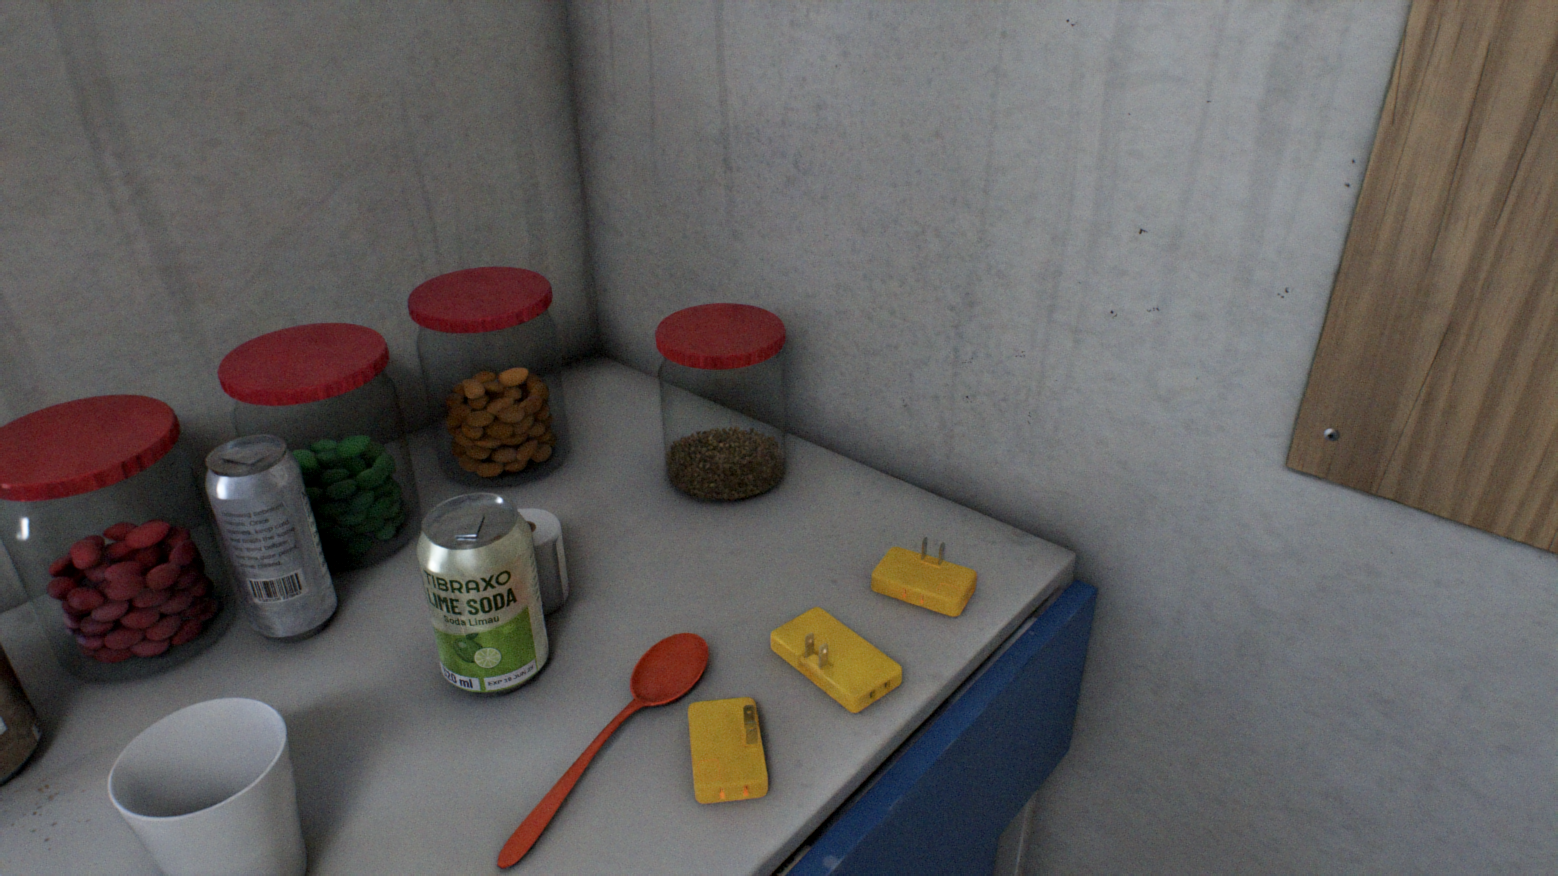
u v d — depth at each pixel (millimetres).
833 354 866
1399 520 618
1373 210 552
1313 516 651
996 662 698
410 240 873
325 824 566
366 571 758
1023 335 738
